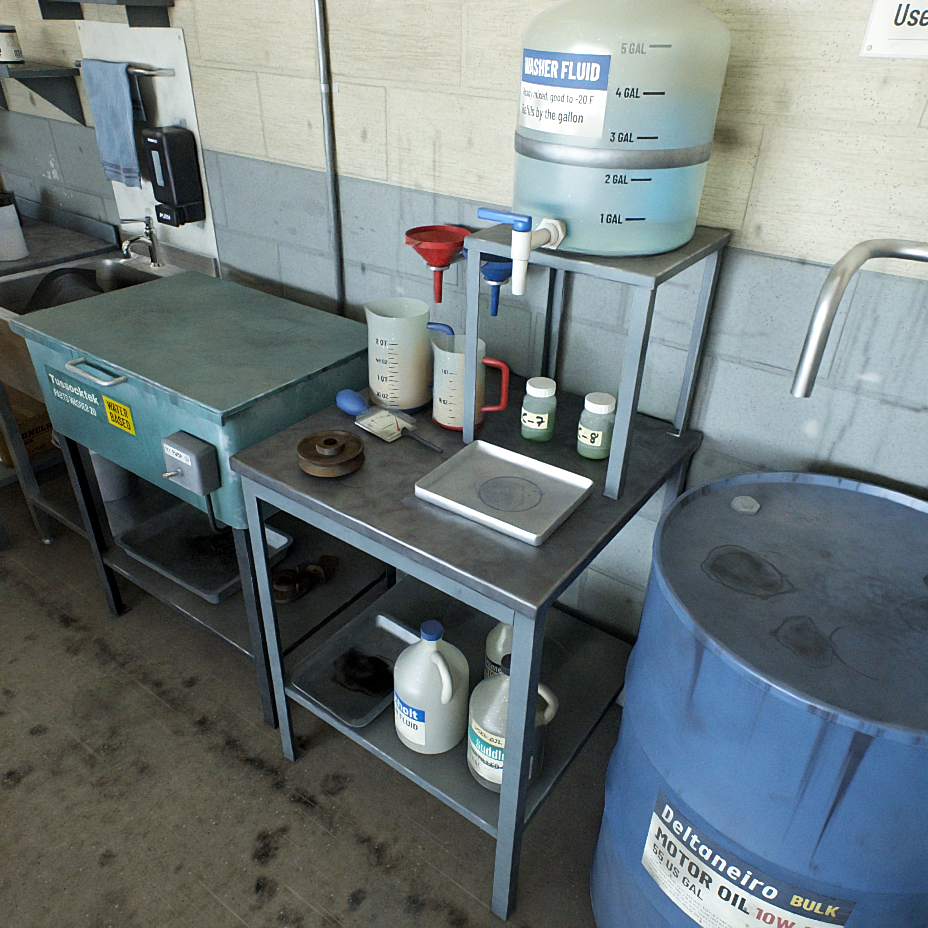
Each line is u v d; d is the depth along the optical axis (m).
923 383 1.247
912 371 1.249
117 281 2.381
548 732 1.604
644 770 1.216
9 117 2.553
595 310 1.547
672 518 1.233
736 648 0.988
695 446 1.491
